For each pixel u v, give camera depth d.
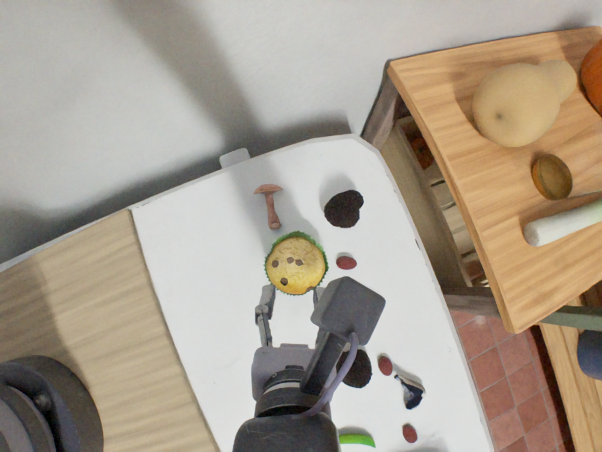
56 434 0.264
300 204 0.372
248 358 0.337
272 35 0.283
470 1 0.305
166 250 0.362
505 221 0.329
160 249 0.363
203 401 0.327
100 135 0.323
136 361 0.325
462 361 0.333
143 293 0.340
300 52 0.323
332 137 0.398
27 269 0.346
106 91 0.265
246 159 0.405
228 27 0.253
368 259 0.358
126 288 0.341
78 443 0.263
